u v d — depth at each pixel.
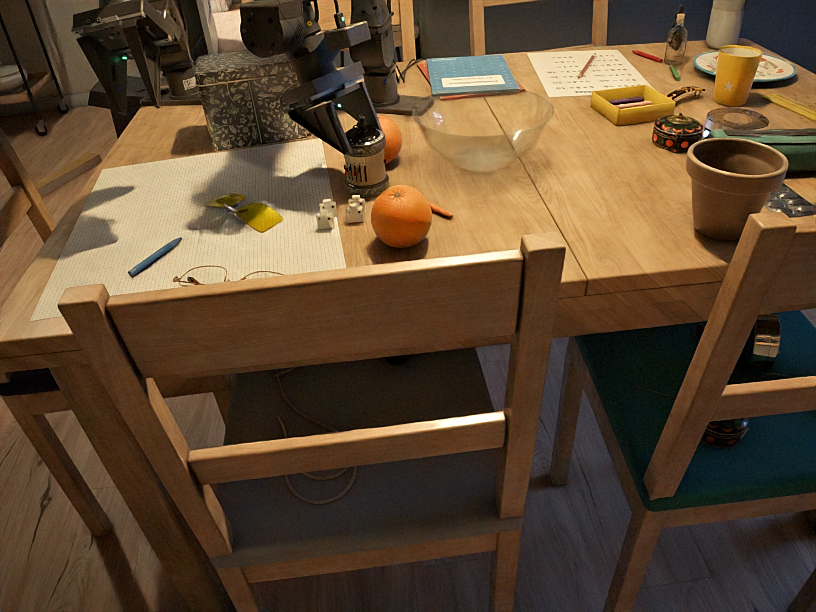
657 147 0.978
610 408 0.926
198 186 0.958
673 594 1.157
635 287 0.724
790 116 1.057
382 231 0.748
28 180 1.225
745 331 0.583
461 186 0.906
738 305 0.558
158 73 0.784
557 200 0.858
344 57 2.829
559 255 0.497
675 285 0.729
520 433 0.660
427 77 1.293
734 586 1.160
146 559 1.278
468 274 0.505
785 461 0.819
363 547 0.782
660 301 0.743
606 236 0.778
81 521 1.359
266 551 0.769
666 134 0.954
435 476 0.838
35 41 3.420
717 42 1.364
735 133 0.877
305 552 0.774
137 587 1.229
